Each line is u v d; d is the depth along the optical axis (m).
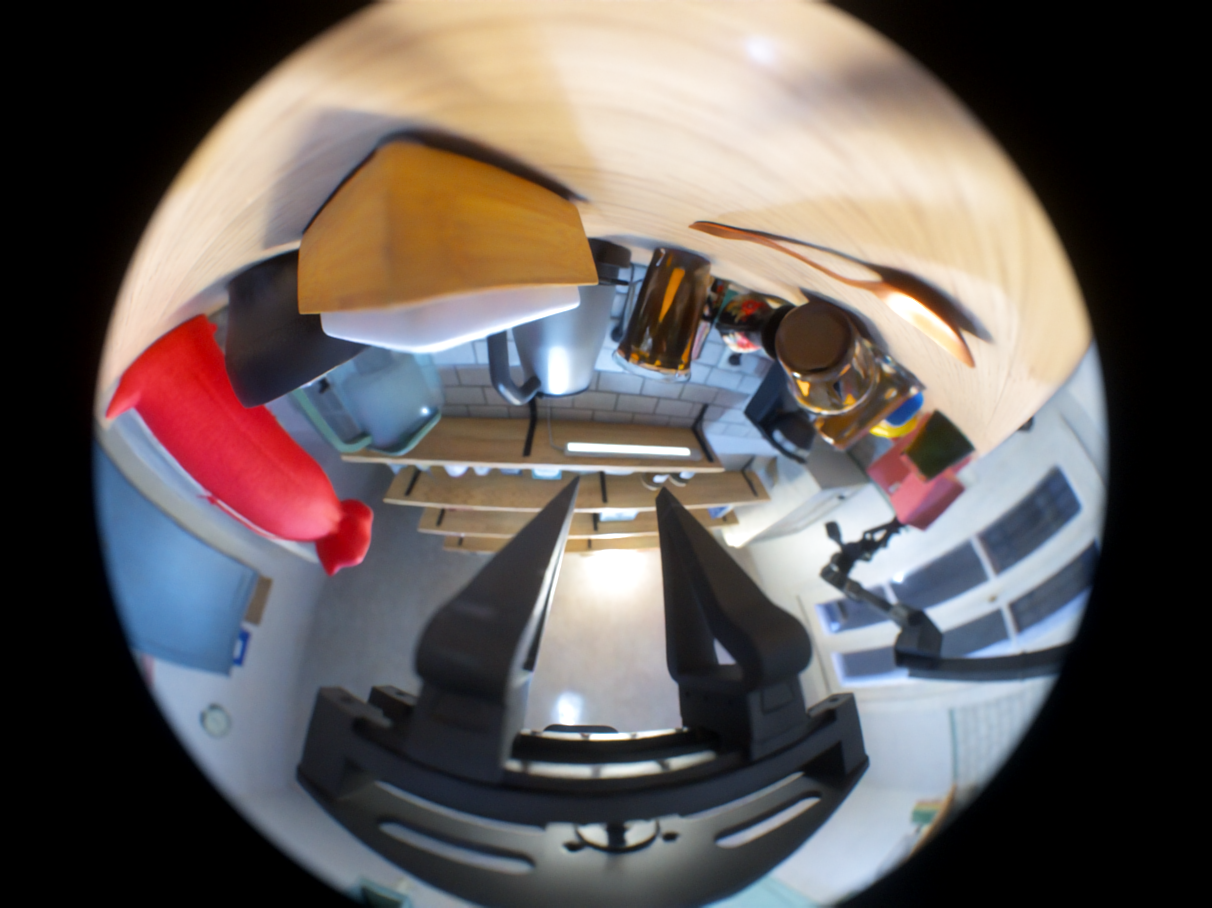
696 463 0.700
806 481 0.862
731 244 0.074
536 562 0.052
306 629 0.759
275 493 0.087
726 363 0.607
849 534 1.048
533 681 1.132
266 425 0.080
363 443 0.202
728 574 0.056
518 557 0.052
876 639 0.639
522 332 0.240
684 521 0.075
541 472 0.762
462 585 1.506
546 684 1.133
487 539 1.236
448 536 1.191
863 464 0.996
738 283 0.213
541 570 0.051
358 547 0.184
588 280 0.080
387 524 1.671
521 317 0.061
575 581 1.715
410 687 0.867
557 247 0.058
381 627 1.080
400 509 1.814
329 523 0.153
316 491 0.134
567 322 0.225
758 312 0.222
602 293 0.217
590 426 0.749
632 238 0.128
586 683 1.175
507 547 0.054
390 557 1.479
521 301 0.058
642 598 1.681
